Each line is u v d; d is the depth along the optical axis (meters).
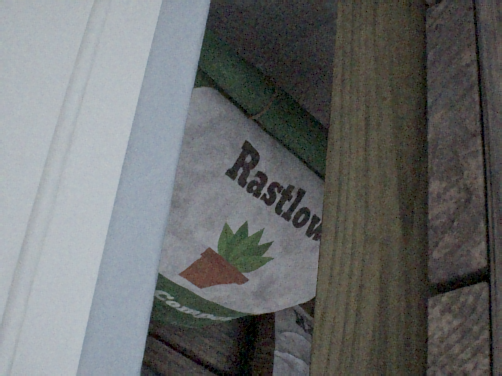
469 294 0.240
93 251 0.179
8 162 0.165
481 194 0.253
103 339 0.174
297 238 0.823
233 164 0.737
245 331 1.176
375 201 0.315
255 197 0.769
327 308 0.309
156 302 0.924
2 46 0.171
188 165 0.722
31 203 0.168
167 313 0.960
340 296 0.306
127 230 0.188
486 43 0.281
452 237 0.254
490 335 0.229
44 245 0.168
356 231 0.315
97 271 0.179
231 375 1.131
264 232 0.798
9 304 0.156
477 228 0.248
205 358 1.091
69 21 0.190
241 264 0.818
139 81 0.206
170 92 0.214
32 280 0.162
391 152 0.320
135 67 0.206
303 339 1.156
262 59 0.956
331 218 0.330
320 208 0.817
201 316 0.952
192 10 0.231
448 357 0.235
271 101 0.696
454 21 0.300
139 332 0.183
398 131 0.322
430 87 0.294
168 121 0.210
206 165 0.725
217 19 0.905
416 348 0.267
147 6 0.216
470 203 0.255
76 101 0.183
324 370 0.295
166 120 0.210
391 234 0.300
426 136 0.309
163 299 0.903
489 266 0.242
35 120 0.174
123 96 0.200
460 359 0.231
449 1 0.307
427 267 0.258
